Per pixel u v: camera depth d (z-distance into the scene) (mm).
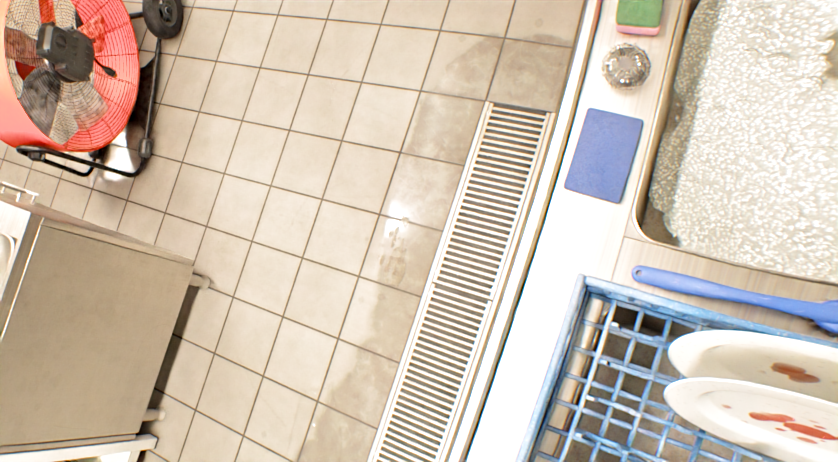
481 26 1943
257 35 2371
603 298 888
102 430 1984
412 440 1819
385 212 1987
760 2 966
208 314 2245
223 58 2432
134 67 2494
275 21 2341
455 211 1878
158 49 2541
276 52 2313
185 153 2438
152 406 2291
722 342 671
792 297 779
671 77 1003
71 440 1882
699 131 980
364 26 2150
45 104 2241
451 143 1924
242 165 2293
